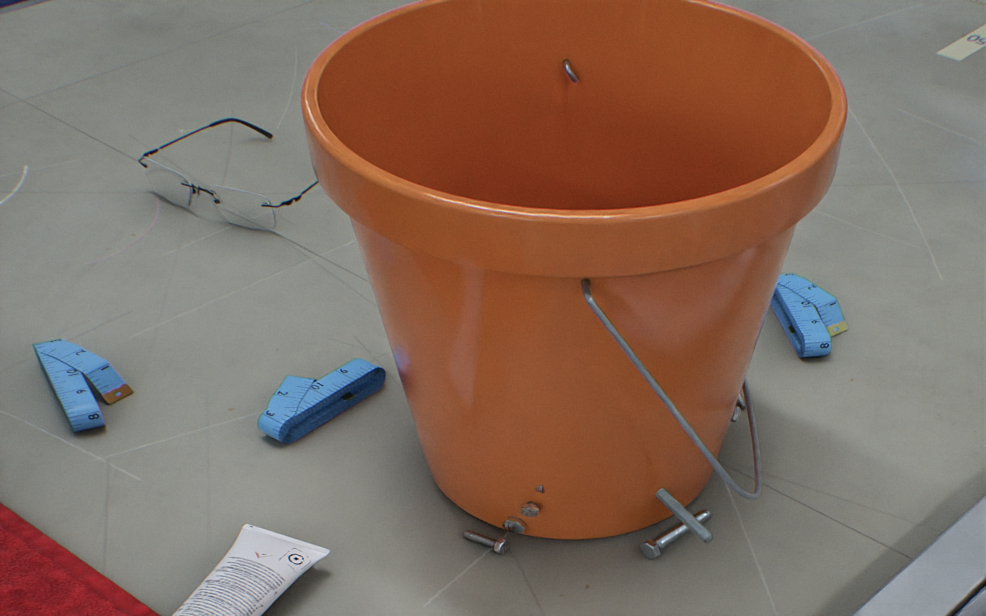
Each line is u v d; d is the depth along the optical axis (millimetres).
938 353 939
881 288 997
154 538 789
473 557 784
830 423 881
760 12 1340
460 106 755
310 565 751
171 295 970
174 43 1259
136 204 1057
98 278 982
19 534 783
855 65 1261
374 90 705
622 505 765
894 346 945
